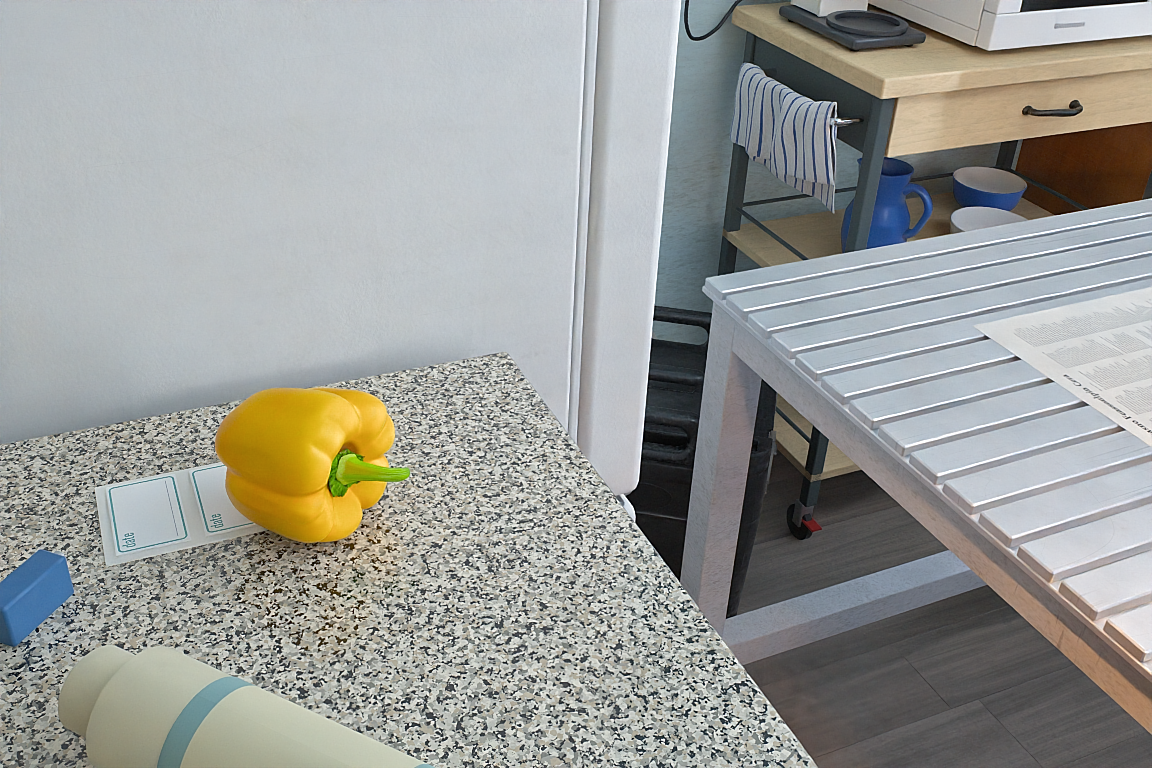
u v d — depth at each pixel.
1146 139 2.128
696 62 1.992
